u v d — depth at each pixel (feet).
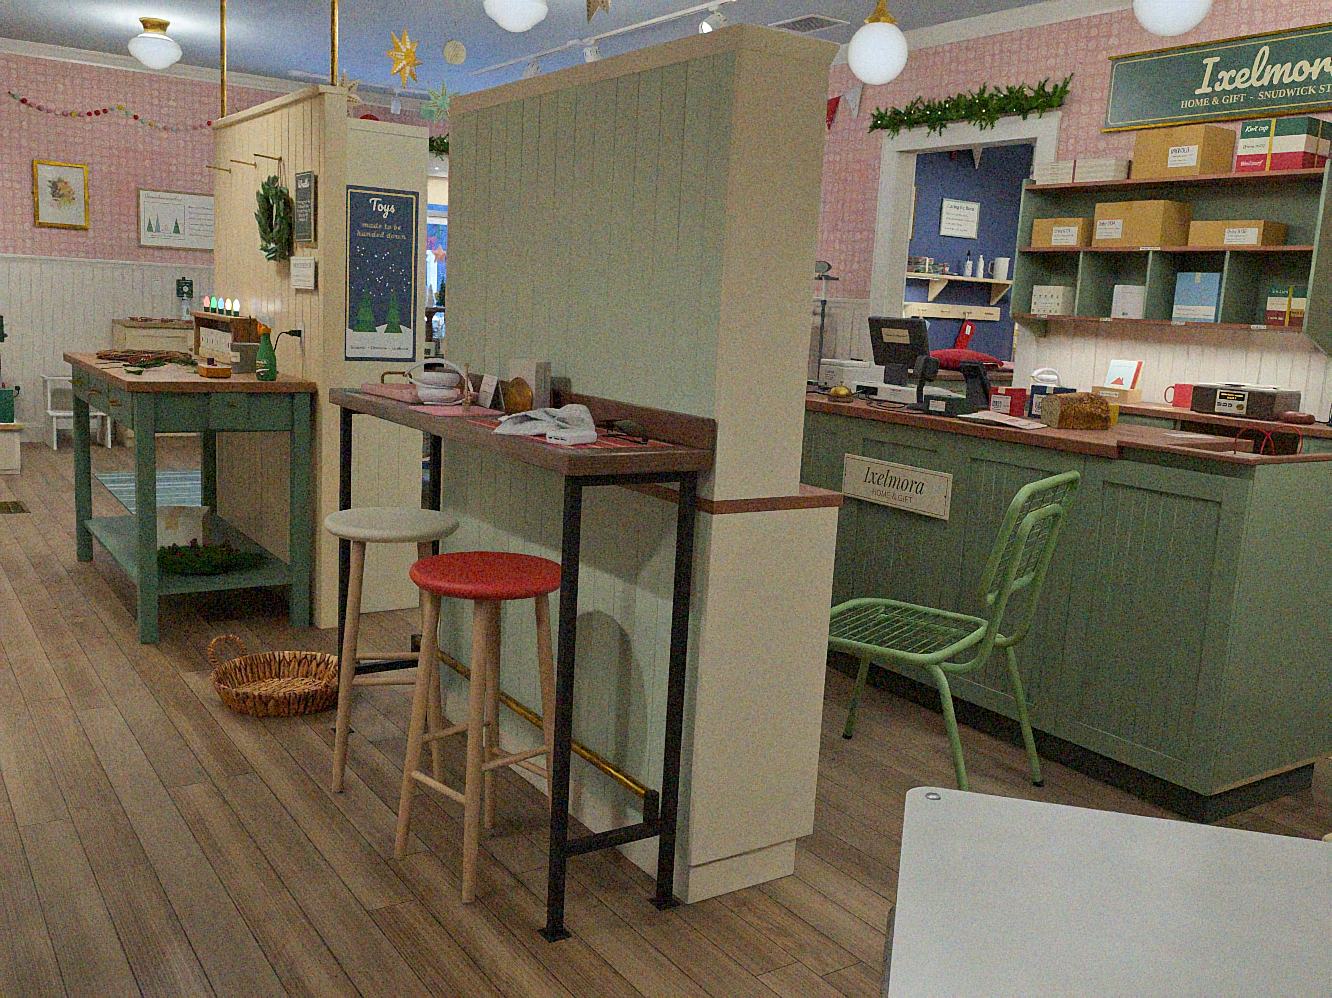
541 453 7.216
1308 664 10.258
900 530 12.421
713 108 7.411
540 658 8.252
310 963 7.145
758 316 7.545
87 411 16.348
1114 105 17.538
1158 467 9.898
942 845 2.651
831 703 12.381
